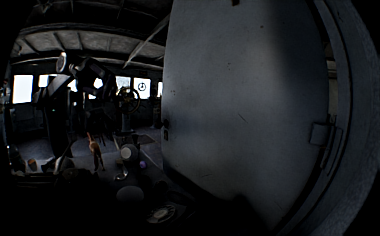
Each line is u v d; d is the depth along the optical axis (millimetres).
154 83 4757
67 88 544
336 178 69
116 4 780
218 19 349
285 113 234
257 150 292
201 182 461
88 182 142
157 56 3016
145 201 255
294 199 183
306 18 132
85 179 144
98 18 906
